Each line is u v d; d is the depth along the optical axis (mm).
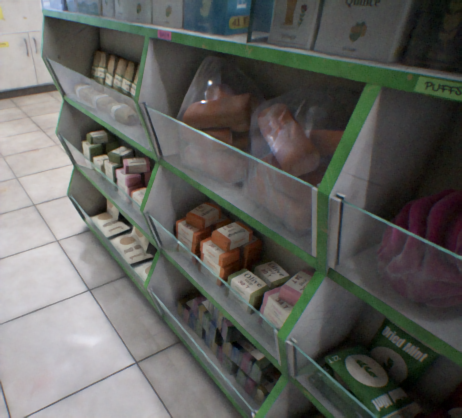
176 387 1115
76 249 1692
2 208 2015
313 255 587
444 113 503
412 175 553
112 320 1339
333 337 759
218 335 1078
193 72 859
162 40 783
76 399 1094
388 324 704
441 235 457
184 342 1193
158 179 973
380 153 476
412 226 475
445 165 549
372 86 412
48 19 1297
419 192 593
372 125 435
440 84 357
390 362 696
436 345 467
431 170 567
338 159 453
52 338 1282
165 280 1205
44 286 1497
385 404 628
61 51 1371
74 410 1067
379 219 431
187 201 1067
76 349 1241
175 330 1227
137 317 1346
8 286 1505
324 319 682
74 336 1285
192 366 1172
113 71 1299
